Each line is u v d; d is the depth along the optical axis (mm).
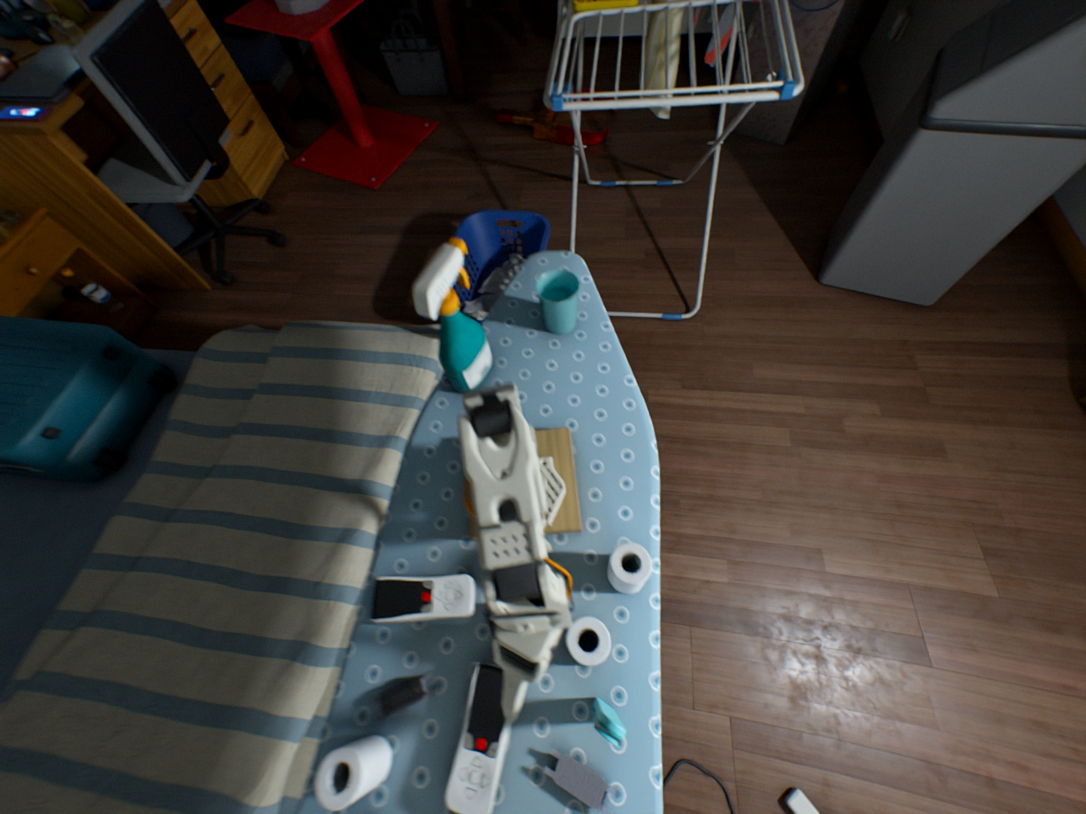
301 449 1093
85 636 941
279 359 1234
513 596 350
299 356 1230
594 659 458
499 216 1874
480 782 466
